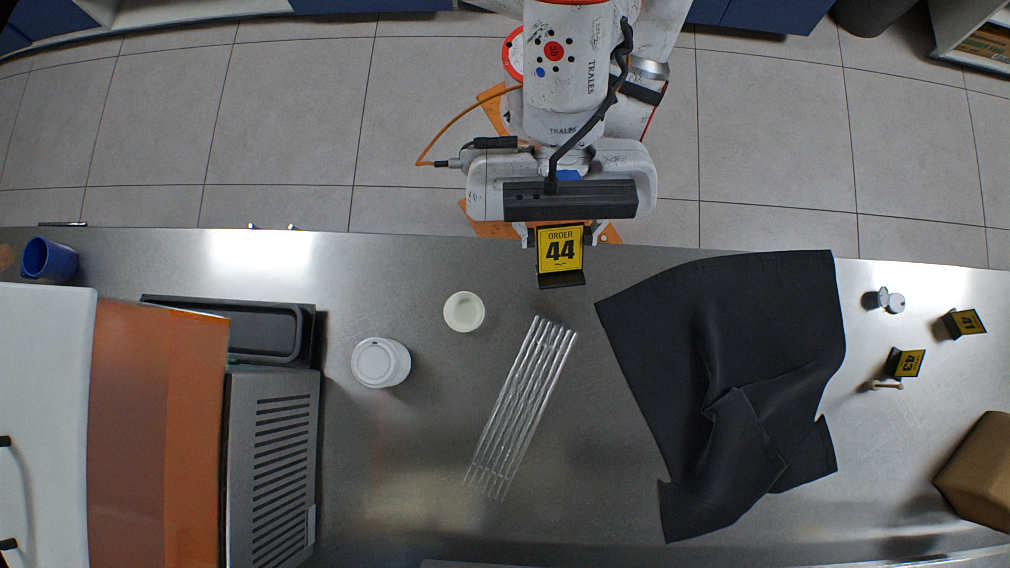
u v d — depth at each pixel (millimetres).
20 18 1748
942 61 2041
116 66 2067
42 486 398
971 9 1697
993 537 940
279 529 797
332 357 1001
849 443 973
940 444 969
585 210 531
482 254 1024
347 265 1023
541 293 1014
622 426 982
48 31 1919
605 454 976
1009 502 780
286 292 1018
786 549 949
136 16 1970
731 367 989
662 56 831
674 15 787
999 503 789
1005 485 799
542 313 1009
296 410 868
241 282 1021
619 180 538
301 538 878
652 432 978
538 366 979
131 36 2086
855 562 942
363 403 990
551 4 444
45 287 422
